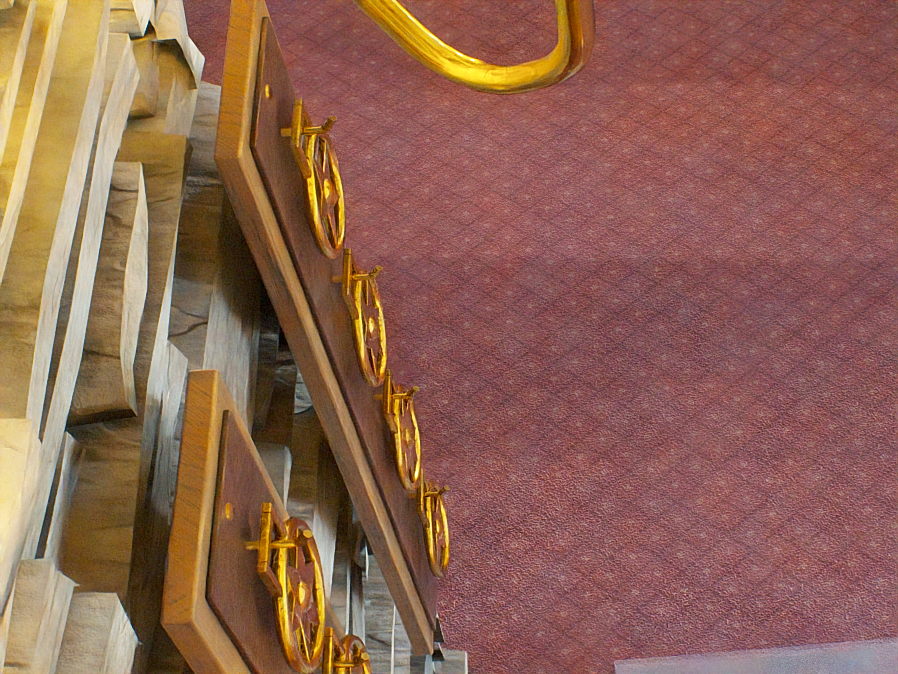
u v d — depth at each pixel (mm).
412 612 1169
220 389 704
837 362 2193
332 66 2618
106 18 725
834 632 1974
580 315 2284
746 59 2526
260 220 813
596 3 2633
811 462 2111
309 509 1056
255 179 799
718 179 2395
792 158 2403
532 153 2464
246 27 825
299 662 728
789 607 1999
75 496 700
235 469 704
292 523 742
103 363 710
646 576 2044
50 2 691
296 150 835
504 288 2325
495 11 2649
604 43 2580
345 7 2694
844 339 2212
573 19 480
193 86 898
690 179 2401
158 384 739
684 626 2000
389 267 2370
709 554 2052
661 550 2062
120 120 760
